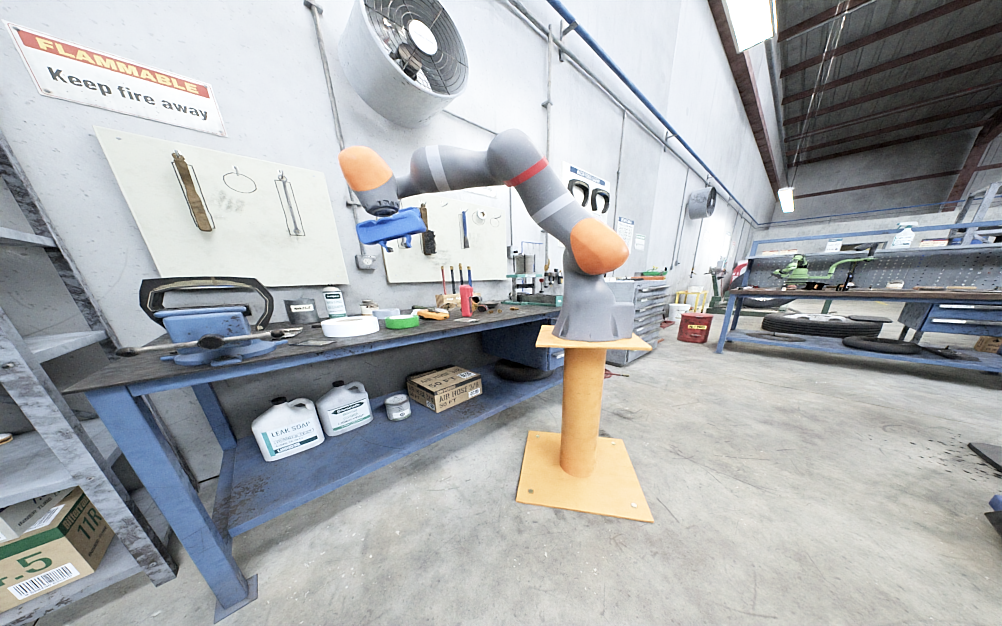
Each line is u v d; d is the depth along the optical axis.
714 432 1.360
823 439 1.284
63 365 0.821
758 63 5.300
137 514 0.679
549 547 0.802
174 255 0.894
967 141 9.123
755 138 6.542
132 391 0.490
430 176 0.693
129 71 0.786
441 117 1.418
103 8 0.741
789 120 8.763
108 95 0.772
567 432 1.027
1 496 0.543
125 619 0.652
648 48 2.584
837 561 0.746
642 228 3.381
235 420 1.124
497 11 1.496
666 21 2.695
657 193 3.453
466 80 1.130
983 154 8.988
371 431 1.146
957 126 8.943
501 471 1.121
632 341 0.820
